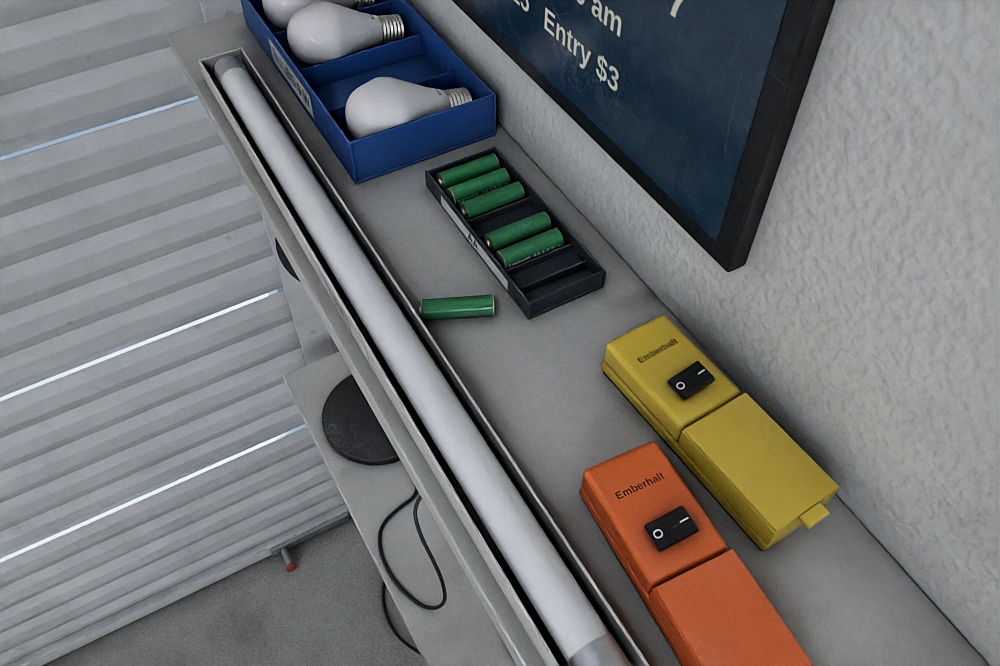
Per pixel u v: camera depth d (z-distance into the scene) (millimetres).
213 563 1645
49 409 1151
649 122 471
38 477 1235
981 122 302
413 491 1093
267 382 1353
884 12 321
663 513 432
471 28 663
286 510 1644
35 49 826
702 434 461
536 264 580
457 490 470
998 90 291
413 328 544
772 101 377
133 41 873
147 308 1132
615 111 498
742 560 447
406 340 506
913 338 375
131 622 1616
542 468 482
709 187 445
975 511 381
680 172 463
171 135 963
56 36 829
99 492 1338
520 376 524
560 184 633
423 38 728
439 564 1030
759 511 431
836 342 423
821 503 442
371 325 520
